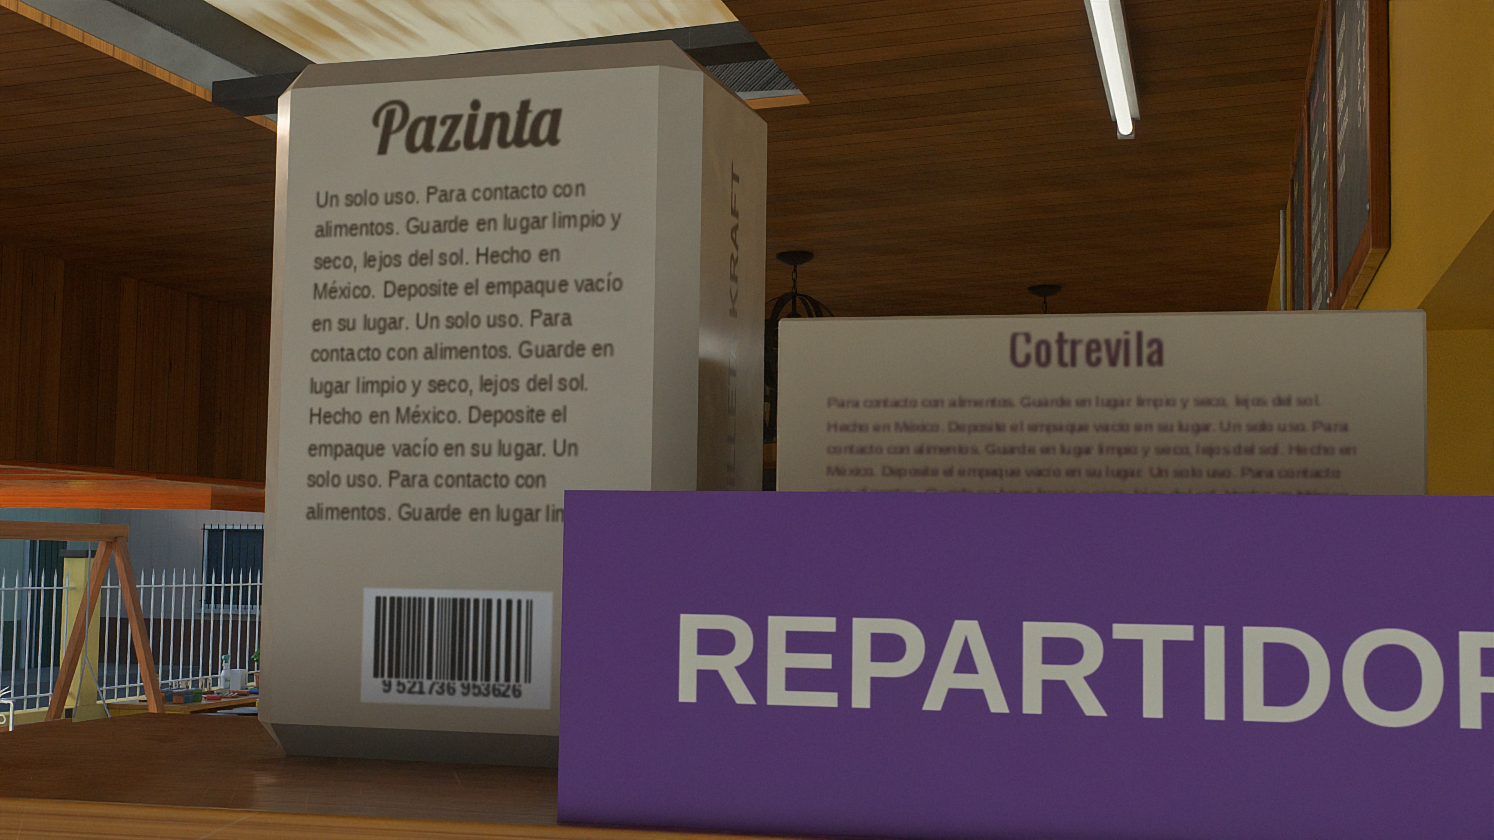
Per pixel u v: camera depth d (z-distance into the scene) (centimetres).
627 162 64.6
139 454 544.8
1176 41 343.8
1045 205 491.7
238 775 61.3
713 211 66.3
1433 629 46.7
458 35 379.1
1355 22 239.7
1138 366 59.0
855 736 49.9
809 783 50.1
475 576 65.0
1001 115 393.5
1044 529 49.1
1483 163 136.2
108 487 699.1
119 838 54.0
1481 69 137.1
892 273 590.3
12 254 487.5
